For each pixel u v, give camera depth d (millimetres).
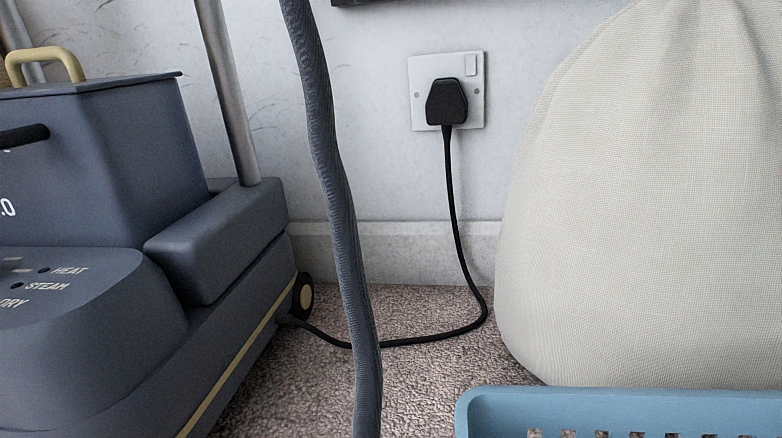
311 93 292
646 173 280
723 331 294
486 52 457
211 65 410
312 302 549
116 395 269
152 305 299
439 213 548
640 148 279
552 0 426
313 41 286
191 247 337
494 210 533
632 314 308
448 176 498
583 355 339
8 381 245
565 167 314
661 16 282
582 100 307
